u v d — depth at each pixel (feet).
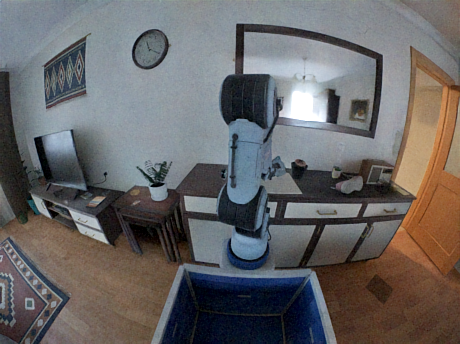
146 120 3.847
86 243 4.079
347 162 3.738
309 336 1.225
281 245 3.170
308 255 3.277
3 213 2.997
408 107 2.725
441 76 1.871
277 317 2.241
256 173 1.044
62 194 4.018
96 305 2.350
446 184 2.578
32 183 5.287
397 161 3.408
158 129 3.923
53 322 1.406
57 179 4.085
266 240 1.946
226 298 2.083
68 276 2.736
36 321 1.123
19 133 4.113
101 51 3.040
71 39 2.752
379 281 2.888
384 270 3.161
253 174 1.036
